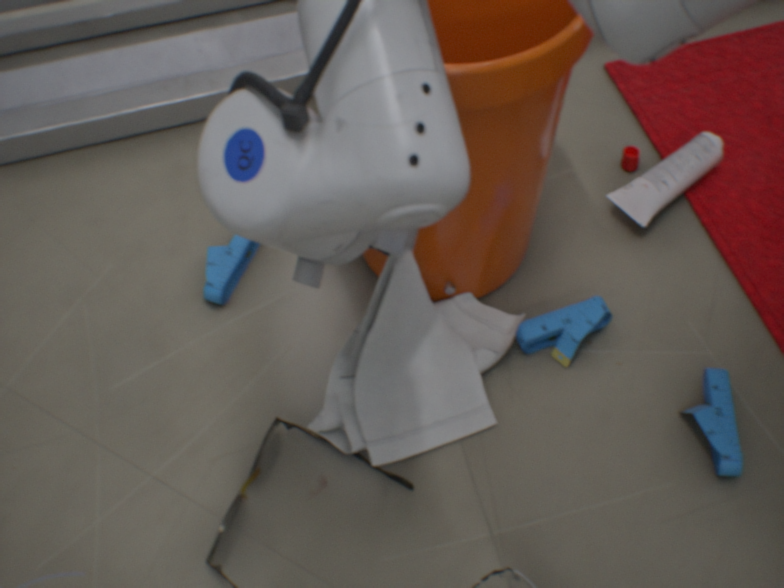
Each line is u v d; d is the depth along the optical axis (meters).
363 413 0.848
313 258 0.606
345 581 0.768
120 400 0.876
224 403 0.873
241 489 0.804
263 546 0.787
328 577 0.771
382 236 0.652
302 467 0.832
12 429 0.858
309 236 0.534
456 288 0.919
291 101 0.498
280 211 0.510
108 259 0.982
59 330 0.926
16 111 1.077
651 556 0.780
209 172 0.520
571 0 0.435
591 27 0.436
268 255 0.984
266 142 0.510
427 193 0.492
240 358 0.904
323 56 0.487
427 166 0.487
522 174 0.836
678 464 0.831
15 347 0.914
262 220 0.512
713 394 0.849
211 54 1.140
